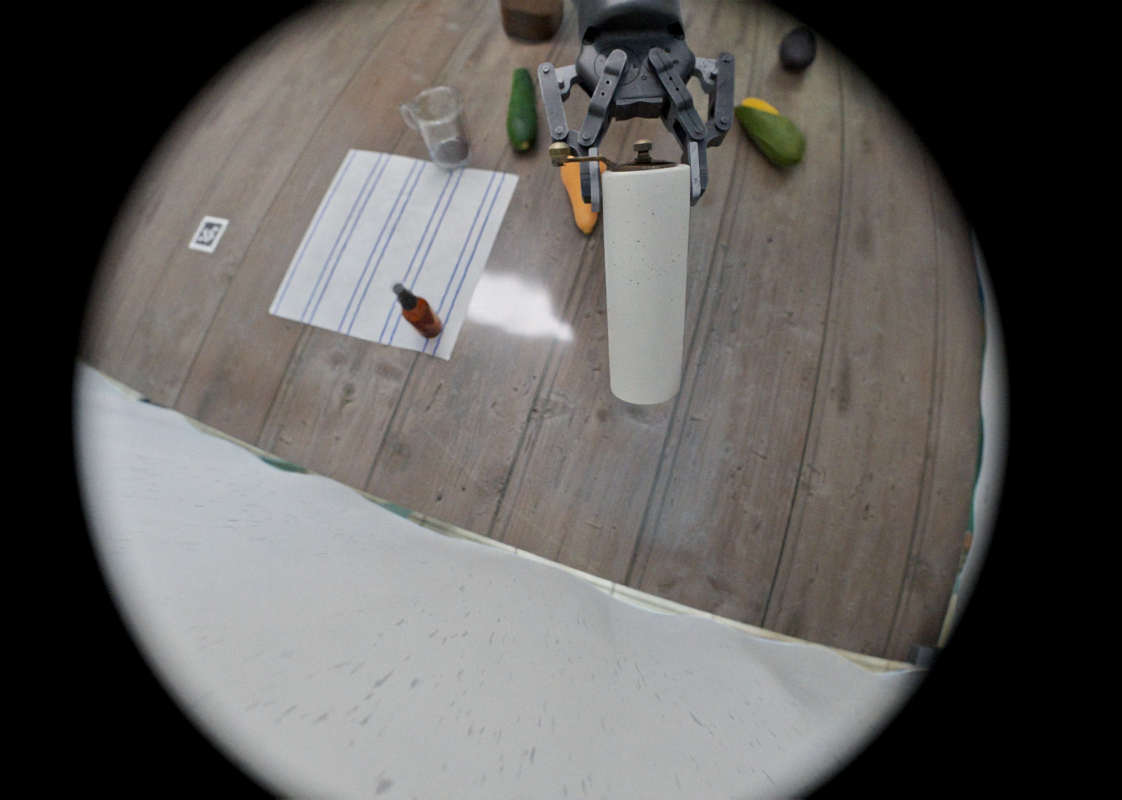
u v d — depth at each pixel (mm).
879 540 487
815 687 326
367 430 567
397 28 745
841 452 514
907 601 467
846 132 619
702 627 438
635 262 267
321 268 627
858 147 611
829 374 537
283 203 663
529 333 579
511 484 537
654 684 259
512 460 544
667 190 240
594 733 173
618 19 234
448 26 733
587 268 593
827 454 515
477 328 586
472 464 546
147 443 389
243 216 666
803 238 581
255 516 310
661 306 281
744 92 647
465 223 623
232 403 591
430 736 130
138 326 640
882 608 469
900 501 495
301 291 621
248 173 688
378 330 596
